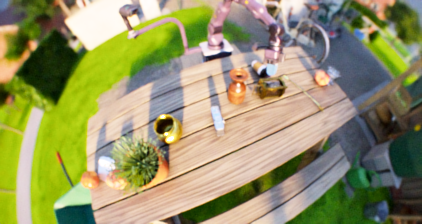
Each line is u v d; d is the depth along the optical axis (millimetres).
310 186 745
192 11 2595
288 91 620
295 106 589
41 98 1098
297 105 592
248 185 1174
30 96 886
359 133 1408
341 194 1130
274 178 1198
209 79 629
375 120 1356
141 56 1823
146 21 2500
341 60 2051
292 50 770
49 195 932
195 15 2455
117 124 536
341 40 2560
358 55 2357
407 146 614
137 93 600
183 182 461
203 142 515
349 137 1376
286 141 524
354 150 1314
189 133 528
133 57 1830
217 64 672
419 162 469
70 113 1429
